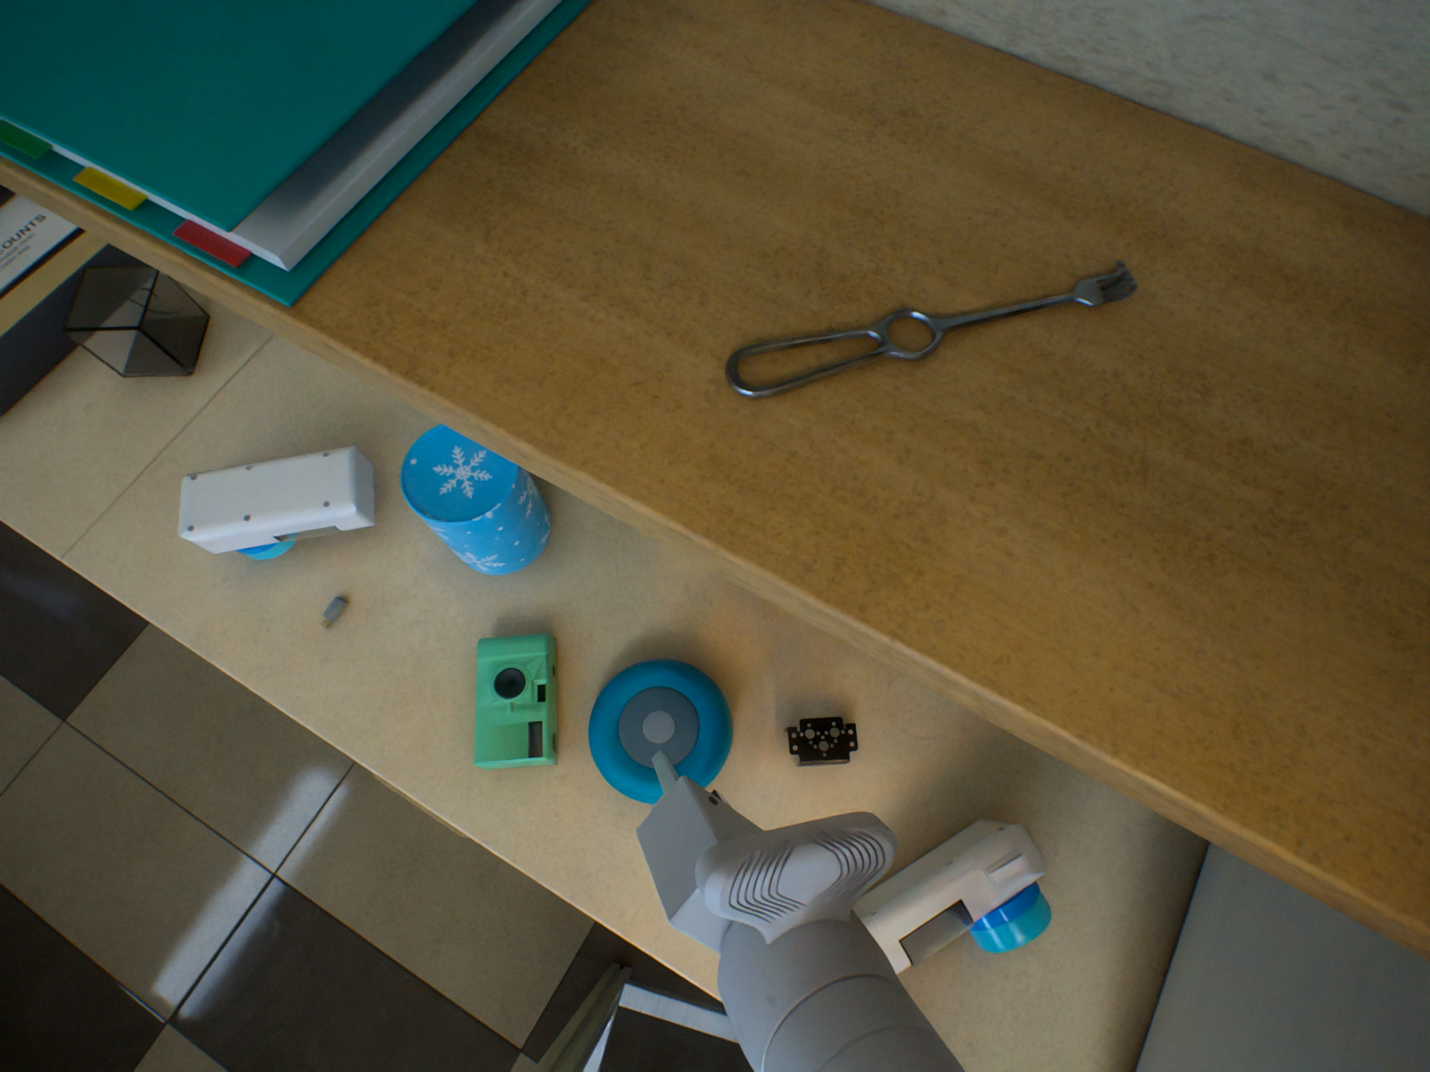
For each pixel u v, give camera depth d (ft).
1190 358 0.871
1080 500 0.803
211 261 0.904
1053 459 0.821
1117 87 1.030
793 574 0.771
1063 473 0.815
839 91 1.028
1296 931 1.466
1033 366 0.865
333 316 0.886
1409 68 0.841
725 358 0.866
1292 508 0.802
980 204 0.954
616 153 0.983
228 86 0.843
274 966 4.392
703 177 0.968
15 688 4.977
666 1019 3.918
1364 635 0.751
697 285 0.904
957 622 0.754
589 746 1.988
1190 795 0.694
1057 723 0.718
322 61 0.858
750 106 1.016
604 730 1.854
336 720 2.007
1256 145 1.001
